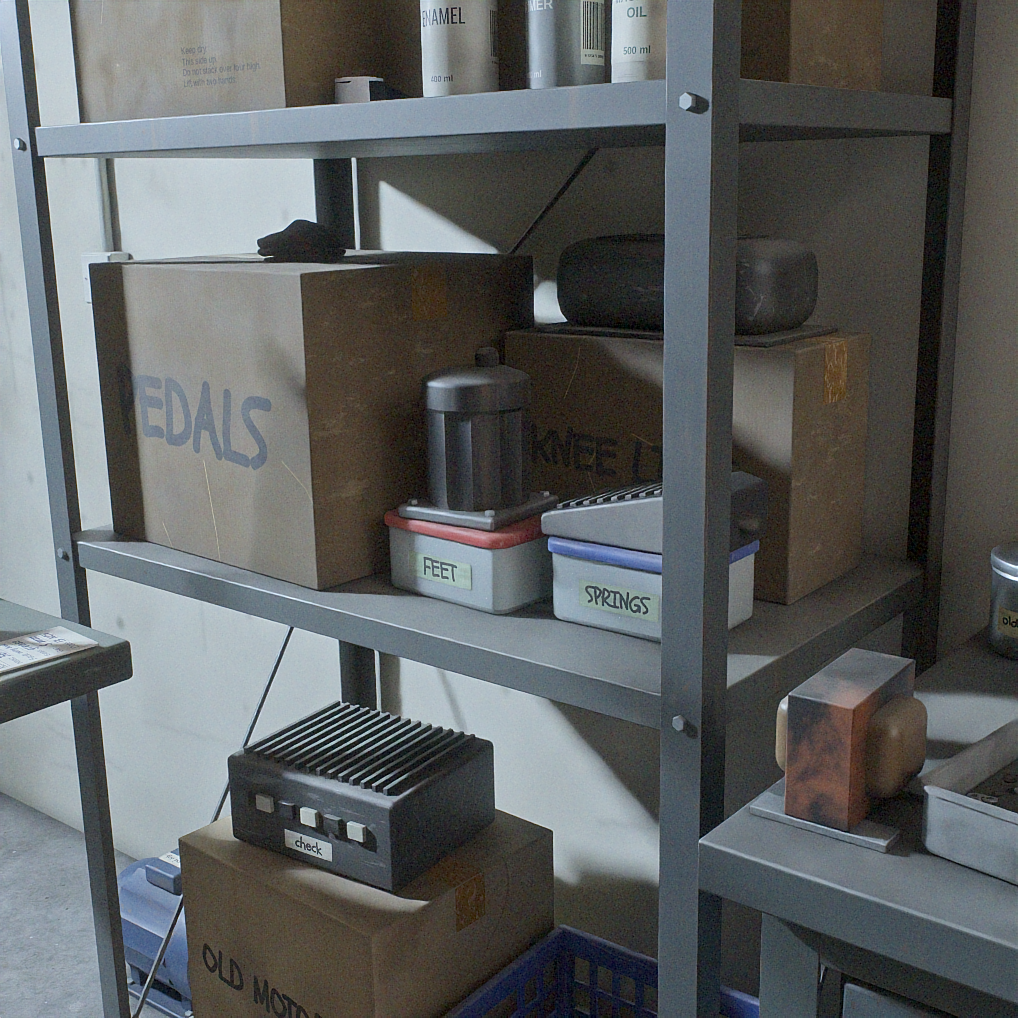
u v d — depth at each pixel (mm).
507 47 1246
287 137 1117
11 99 1356
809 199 1337
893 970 774
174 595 2178
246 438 1282
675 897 1010
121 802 2415
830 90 991
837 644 1142
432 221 1661
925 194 1262
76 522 1493
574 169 1474
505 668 1081
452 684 1805
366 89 1168
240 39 1189
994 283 1238
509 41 1243
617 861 1680
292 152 1374
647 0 969
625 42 986
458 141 1133
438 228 1657
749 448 1173
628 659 1059
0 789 2705
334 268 1231
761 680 1037
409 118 1028
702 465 917
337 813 1453
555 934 1575
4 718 1156
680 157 880
